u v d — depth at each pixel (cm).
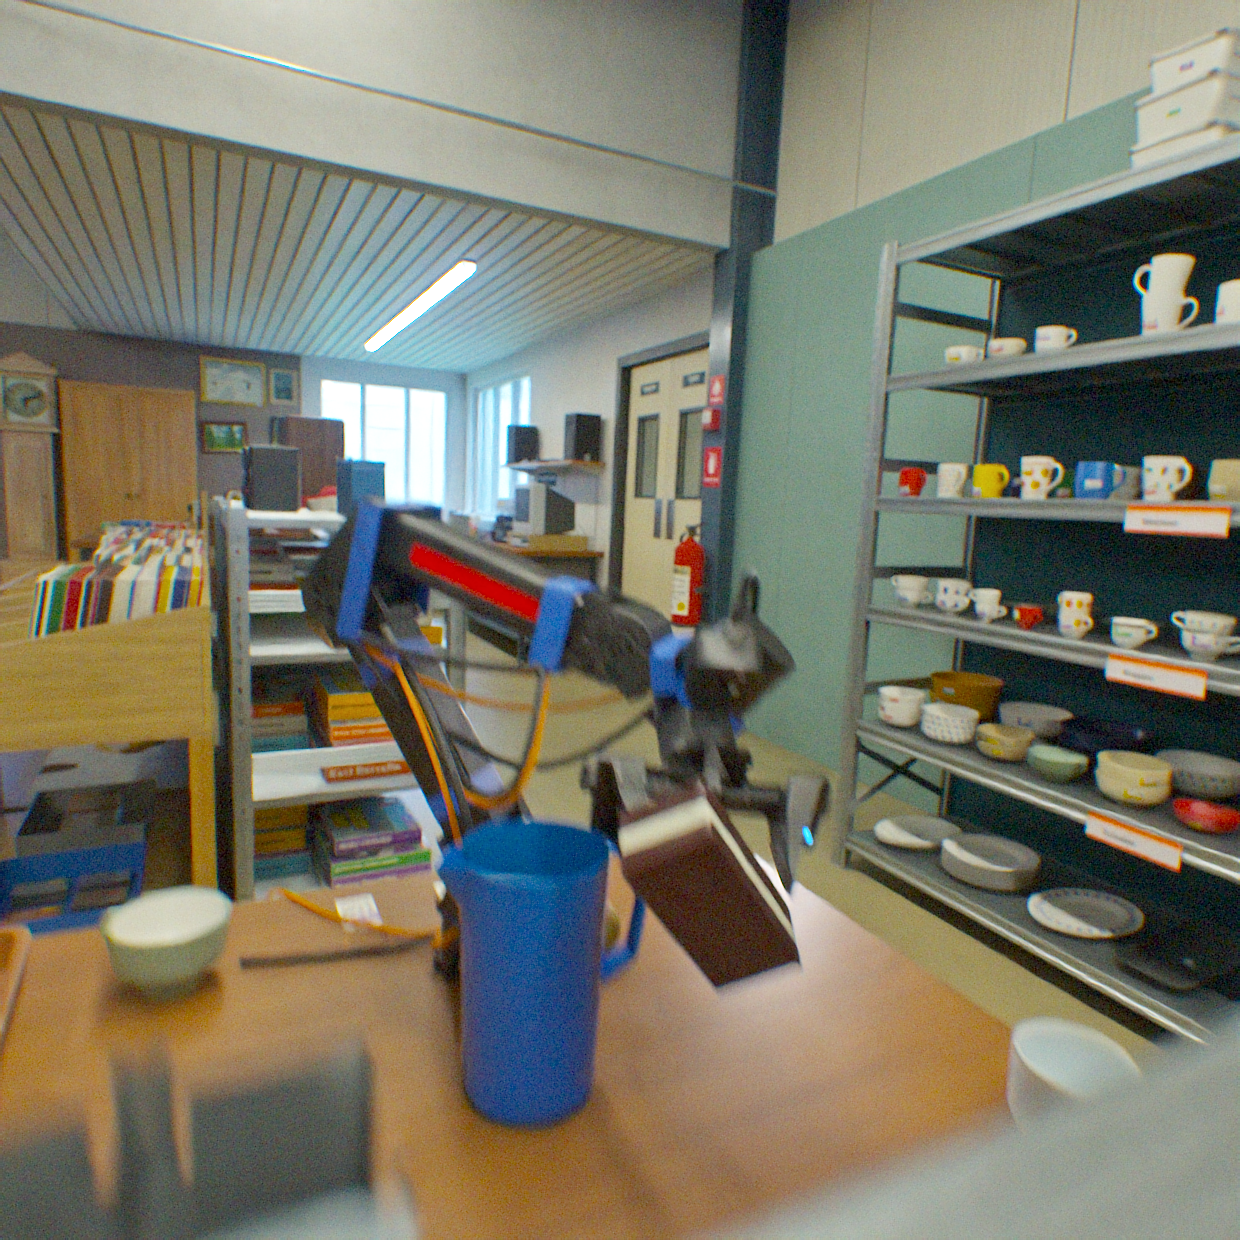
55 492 711.5
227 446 780.0
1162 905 226.7
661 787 54.5
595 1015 56.2
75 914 173.9
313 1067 15.4
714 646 53.2
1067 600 202.8
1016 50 289.8
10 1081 56.5
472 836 57.9
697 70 388.0
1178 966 196.2
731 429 428.9
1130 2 254.3
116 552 223.5
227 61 303.1
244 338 722.5
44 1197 13.6
